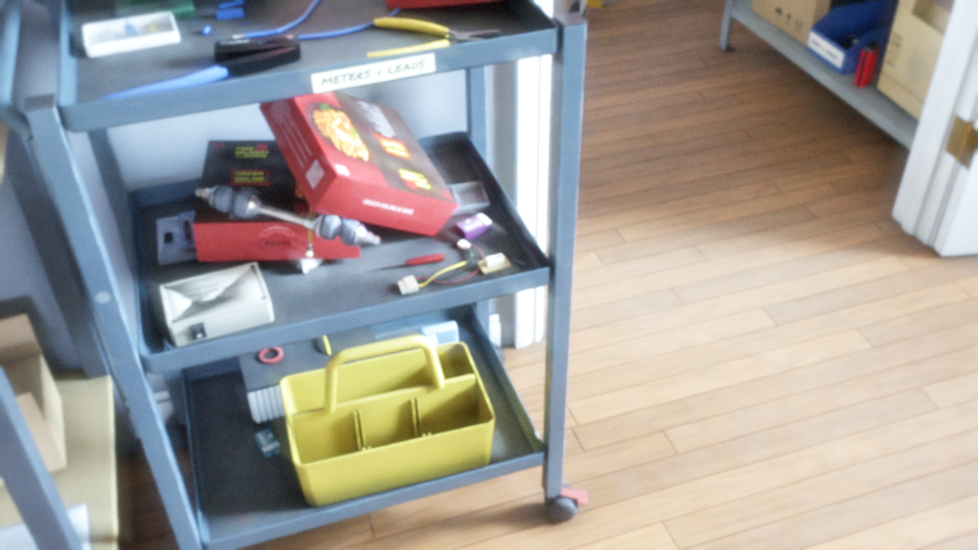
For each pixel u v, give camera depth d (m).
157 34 1.084
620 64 2.875
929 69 2.194
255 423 1.557
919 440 1.693
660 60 2.891
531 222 1.726
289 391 1.512
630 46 2.971
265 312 1.201
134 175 1.441
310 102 1.277
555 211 1.196
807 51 2.583
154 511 1.602
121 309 1.074
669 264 2.104
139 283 1.263
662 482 1.630
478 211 1.392
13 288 1.488
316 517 1.388
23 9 1.253
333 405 1.423
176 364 1.144
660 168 2.414
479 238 1.346
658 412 1.757
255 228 1.248
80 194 0.976
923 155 2.091
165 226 1.368
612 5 3.223
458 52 1.018
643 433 1.718
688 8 3.192
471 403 1.510
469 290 1.223
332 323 1.183
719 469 1.650
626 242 2.171
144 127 1.401
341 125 1.283
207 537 1.389
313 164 1.209
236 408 1.592
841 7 2.541
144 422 1.180
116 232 1.487
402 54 0.999
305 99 1.274
